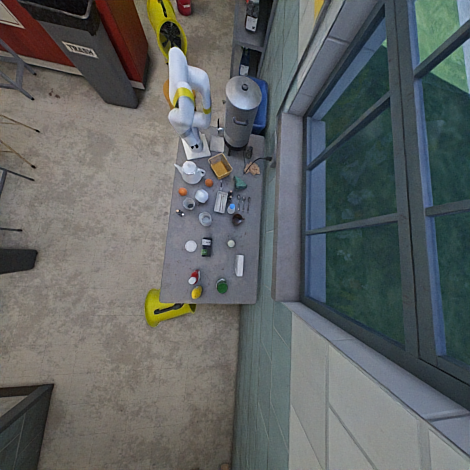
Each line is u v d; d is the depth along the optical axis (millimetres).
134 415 1494
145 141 1797
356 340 441
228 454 1596
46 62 1611
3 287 1428
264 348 909
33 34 1402
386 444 272
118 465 1432
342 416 363
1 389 1334
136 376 1532
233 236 1107
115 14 1281
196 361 1639
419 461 229
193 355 1640
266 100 1257
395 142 392
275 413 701
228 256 1085
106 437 1439
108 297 1564
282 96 960
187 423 1563
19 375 1380
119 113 1781
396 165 385
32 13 1068
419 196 336
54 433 1378
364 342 427
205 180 1080
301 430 508
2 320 1401
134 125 1796
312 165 758
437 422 228
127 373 1521
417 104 358
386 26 440
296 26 833
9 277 1443
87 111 1723
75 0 1132
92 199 1635
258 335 1040
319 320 560
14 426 1145
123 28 1386
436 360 291
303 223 788
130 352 1545
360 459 314
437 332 298
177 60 579
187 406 1579
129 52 1499
